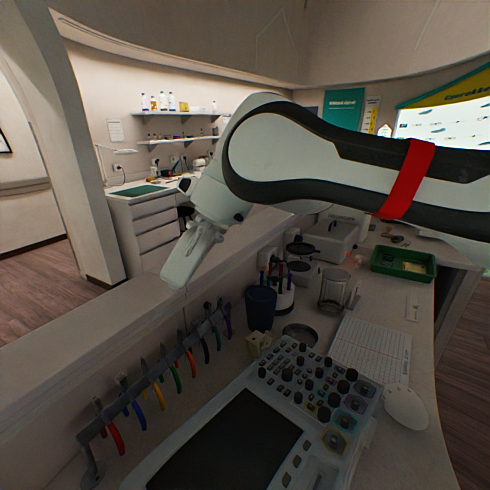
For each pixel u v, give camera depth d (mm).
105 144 2480
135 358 552
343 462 359
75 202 2185
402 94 4390
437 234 214
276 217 1018
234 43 3013
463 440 1338
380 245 1164
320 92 4992
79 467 474
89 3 1842
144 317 517
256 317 705
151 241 2424
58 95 1739
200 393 586
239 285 859
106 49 2236
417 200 198
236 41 3032
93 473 454
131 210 2171
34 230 3343
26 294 2478
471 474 1250
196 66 2885
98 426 429
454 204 189
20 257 3192
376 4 3957
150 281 619
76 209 2223
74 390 450
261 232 881
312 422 407
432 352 674
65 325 489
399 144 200
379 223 1517
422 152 190
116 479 455
